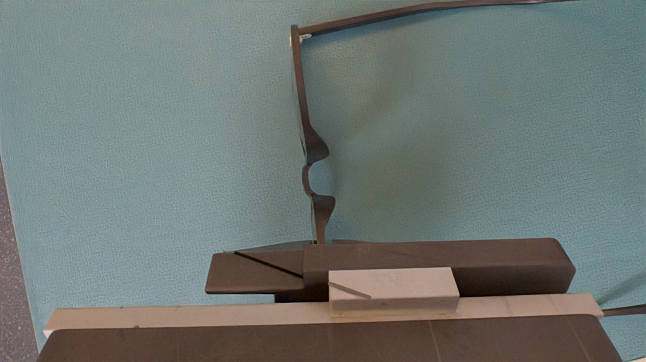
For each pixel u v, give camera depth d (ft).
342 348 0.244
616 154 0.687
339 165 0.706
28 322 2.566
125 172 0.721
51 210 0.725
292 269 0.291
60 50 0.732
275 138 0.711
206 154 0.716
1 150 0.749
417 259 0.277
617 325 0.679
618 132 0.687
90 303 0.717
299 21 0.715
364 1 0.711
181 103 0.720
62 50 0.732
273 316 0.263
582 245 0.685
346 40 0.711
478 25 0.702
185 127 0.719
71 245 0.721
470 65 0.701
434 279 0.264
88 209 0.722
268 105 0.713
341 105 0.708
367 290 0.258
